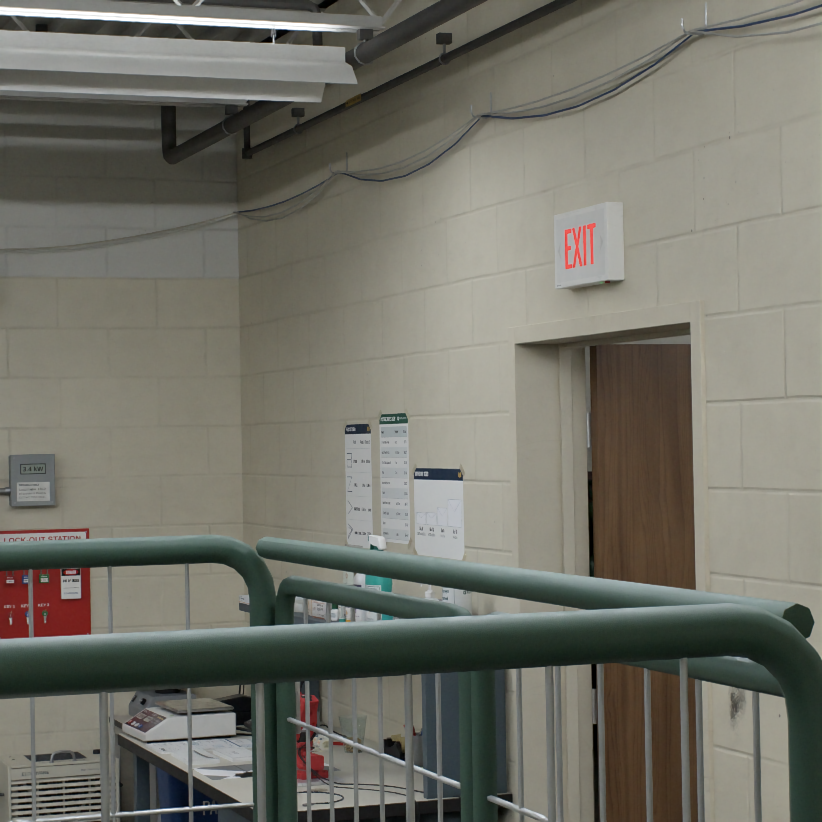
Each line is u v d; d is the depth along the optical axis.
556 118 5.851
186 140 8.793
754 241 4.842
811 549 4.627
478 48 6.372
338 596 1.917
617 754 6.151
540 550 6.132
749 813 4.897
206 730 7.429
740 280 4.905
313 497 7.942
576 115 5.729
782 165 4.722
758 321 4.830
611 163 5.532
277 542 2.043
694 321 5.091
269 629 1.035
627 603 1.328
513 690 6.184
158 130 8.752
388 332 7.147
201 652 1.014
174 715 7.429
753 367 4.854
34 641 0.995
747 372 4.880
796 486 4.683
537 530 6.130
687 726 1.115
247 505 8.779
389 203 7.122
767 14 4.775
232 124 7.535
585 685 6.173
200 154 8.812
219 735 7.448
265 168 8.474
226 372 8.832
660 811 6.197
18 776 8.128
